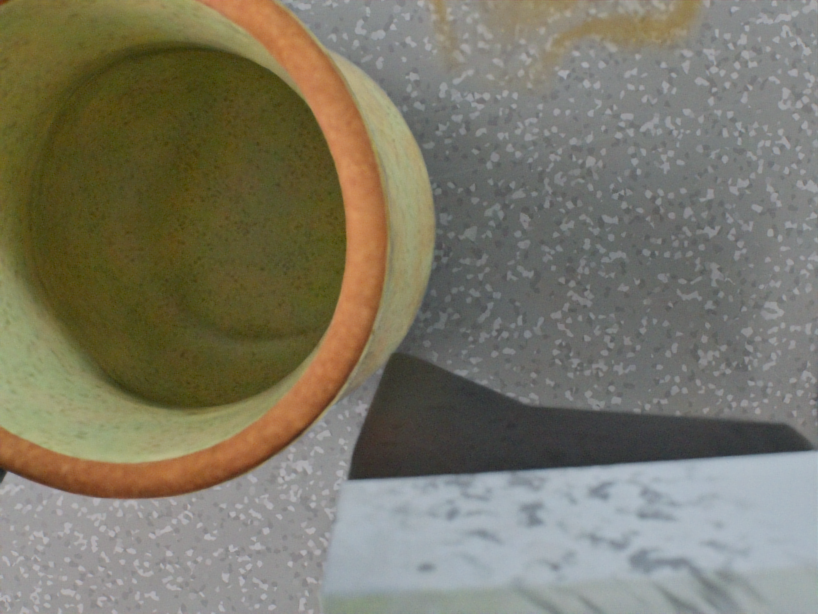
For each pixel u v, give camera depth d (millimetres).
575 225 160
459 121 157
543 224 160
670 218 160
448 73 156
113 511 170
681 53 155
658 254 161
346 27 155
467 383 81
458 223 160
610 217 160
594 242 160
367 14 154
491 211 160
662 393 165
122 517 170
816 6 153
